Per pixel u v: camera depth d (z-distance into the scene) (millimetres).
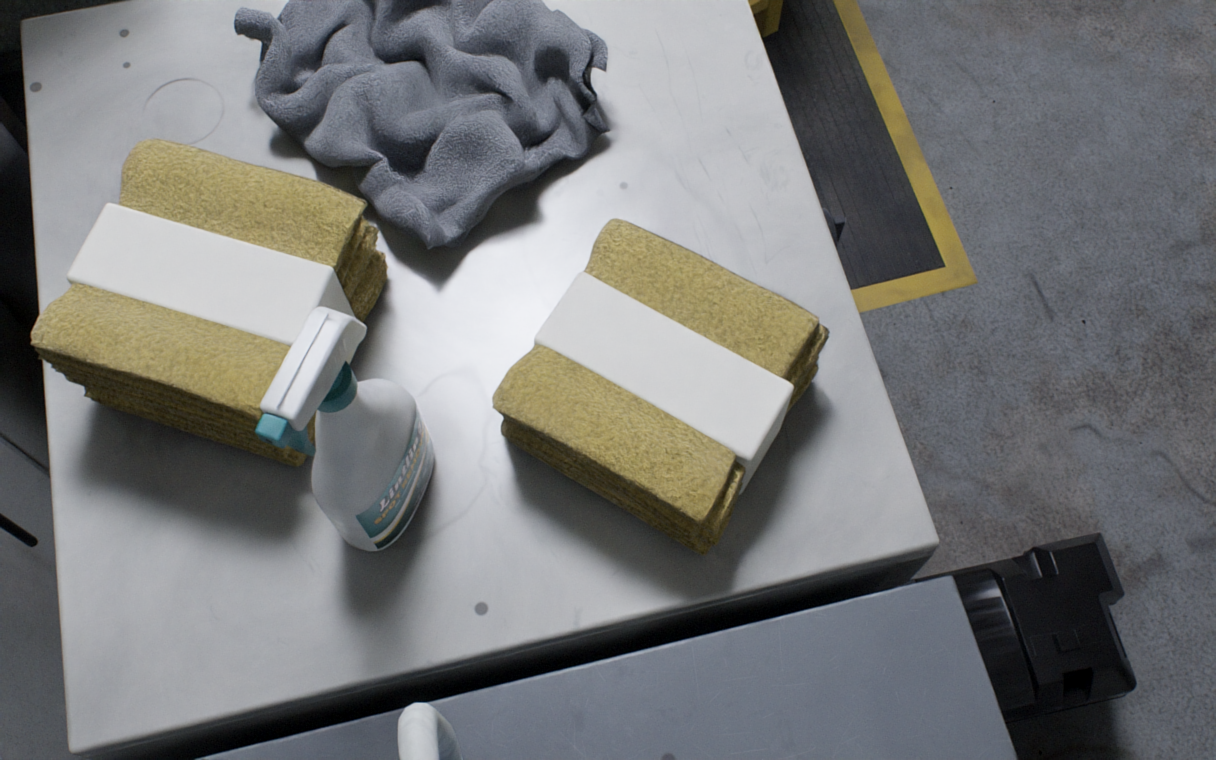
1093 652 1608
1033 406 2046
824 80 2295
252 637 920
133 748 921
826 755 886
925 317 2110
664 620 959
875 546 946
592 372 905
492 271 1040
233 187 916
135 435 983
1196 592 1923
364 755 887
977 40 2336
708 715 897
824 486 965
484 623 924
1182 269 2145
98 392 961
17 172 1096
